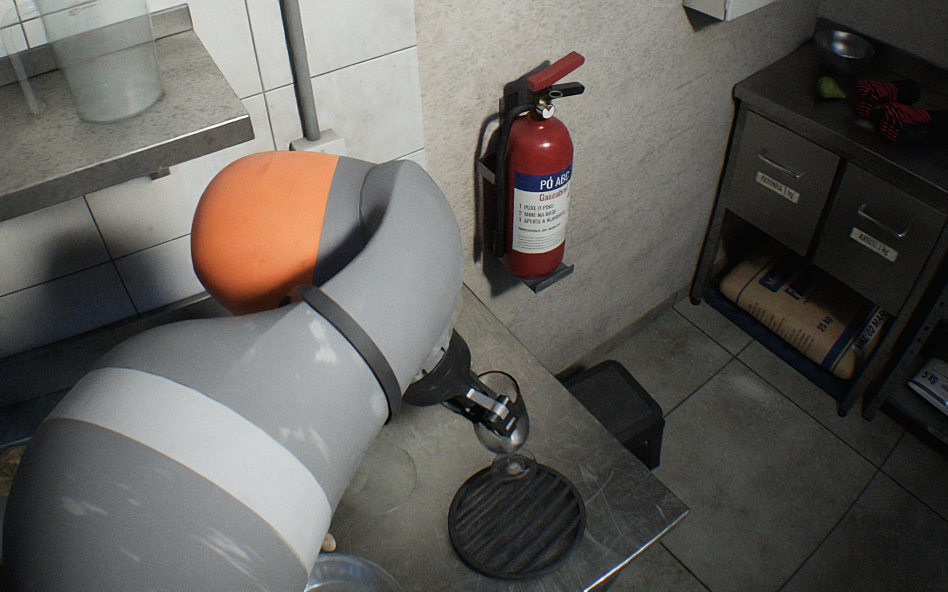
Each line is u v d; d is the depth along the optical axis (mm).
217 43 834
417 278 312
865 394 1445
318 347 257
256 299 342
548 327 1573
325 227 345
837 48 1624
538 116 1065
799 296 1688
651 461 1411
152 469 177
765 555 1098
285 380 238
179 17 780
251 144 919
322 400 243
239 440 204
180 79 660
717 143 1668
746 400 1566
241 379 228
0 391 819
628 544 603
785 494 1243
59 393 871
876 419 1351
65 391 876
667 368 1745
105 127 576
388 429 817
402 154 1070
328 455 233
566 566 591
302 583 190
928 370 1257
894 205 1181
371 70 974
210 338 243
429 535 657
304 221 347
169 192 879
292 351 249
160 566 144
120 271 884
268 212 350
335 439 240
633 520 633
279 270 337
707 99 1542
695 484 1356
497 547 631
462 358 465
